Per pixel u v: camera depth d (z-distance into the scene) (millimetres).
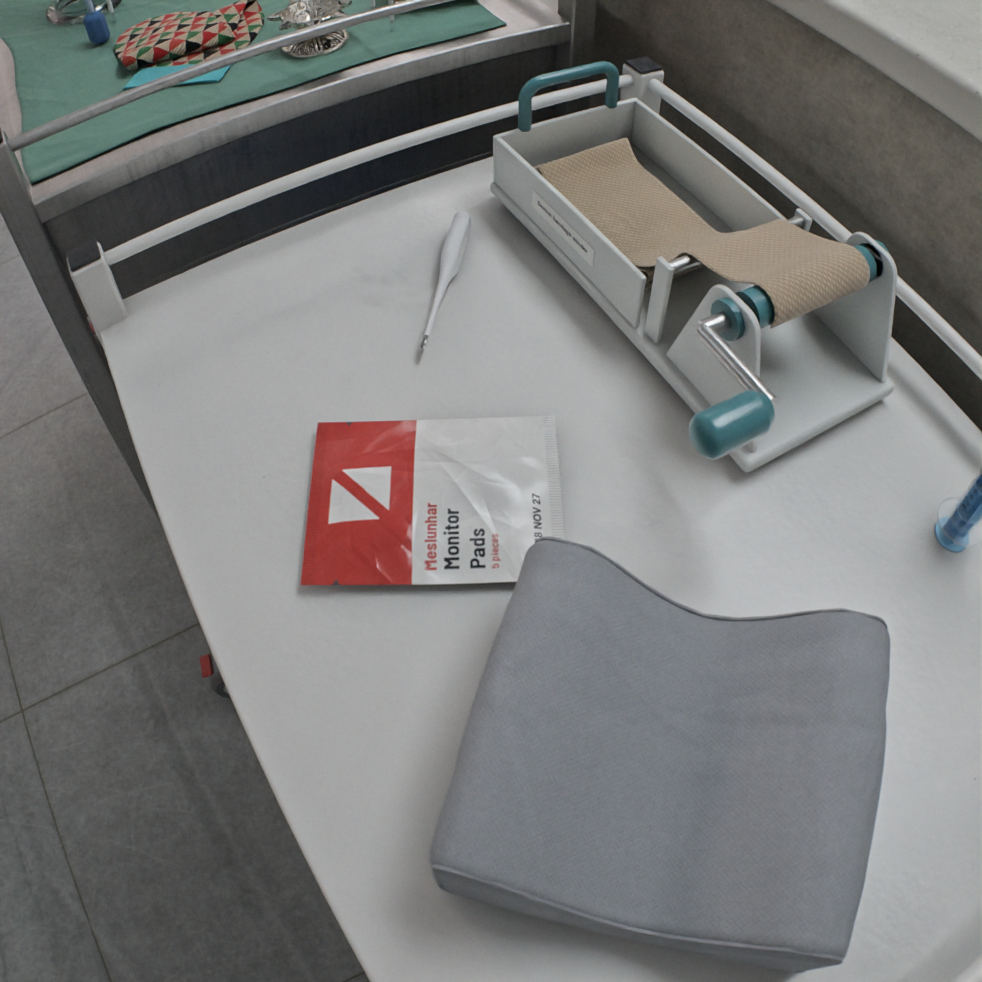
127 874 1116
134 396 499
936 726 384
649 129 577
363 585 430
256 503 456
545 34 640
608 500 456
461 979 329
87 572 1386
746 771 334
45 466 1509
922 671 400
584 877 316
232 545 442
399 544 430
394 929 341
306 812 368
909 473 465
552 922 342
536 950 336
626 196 558
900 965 323
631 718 352
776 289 409
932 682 396
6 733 1225
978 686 394
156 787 1190
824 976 323
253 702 396
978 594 422
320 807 370
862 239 440
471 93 683
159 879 1115
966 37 459
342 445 465
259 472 467
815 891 287
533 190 531
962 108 436
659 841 333
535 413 487
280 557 439
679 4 653
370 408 490
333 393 496
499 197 577
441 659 409
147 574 1385
